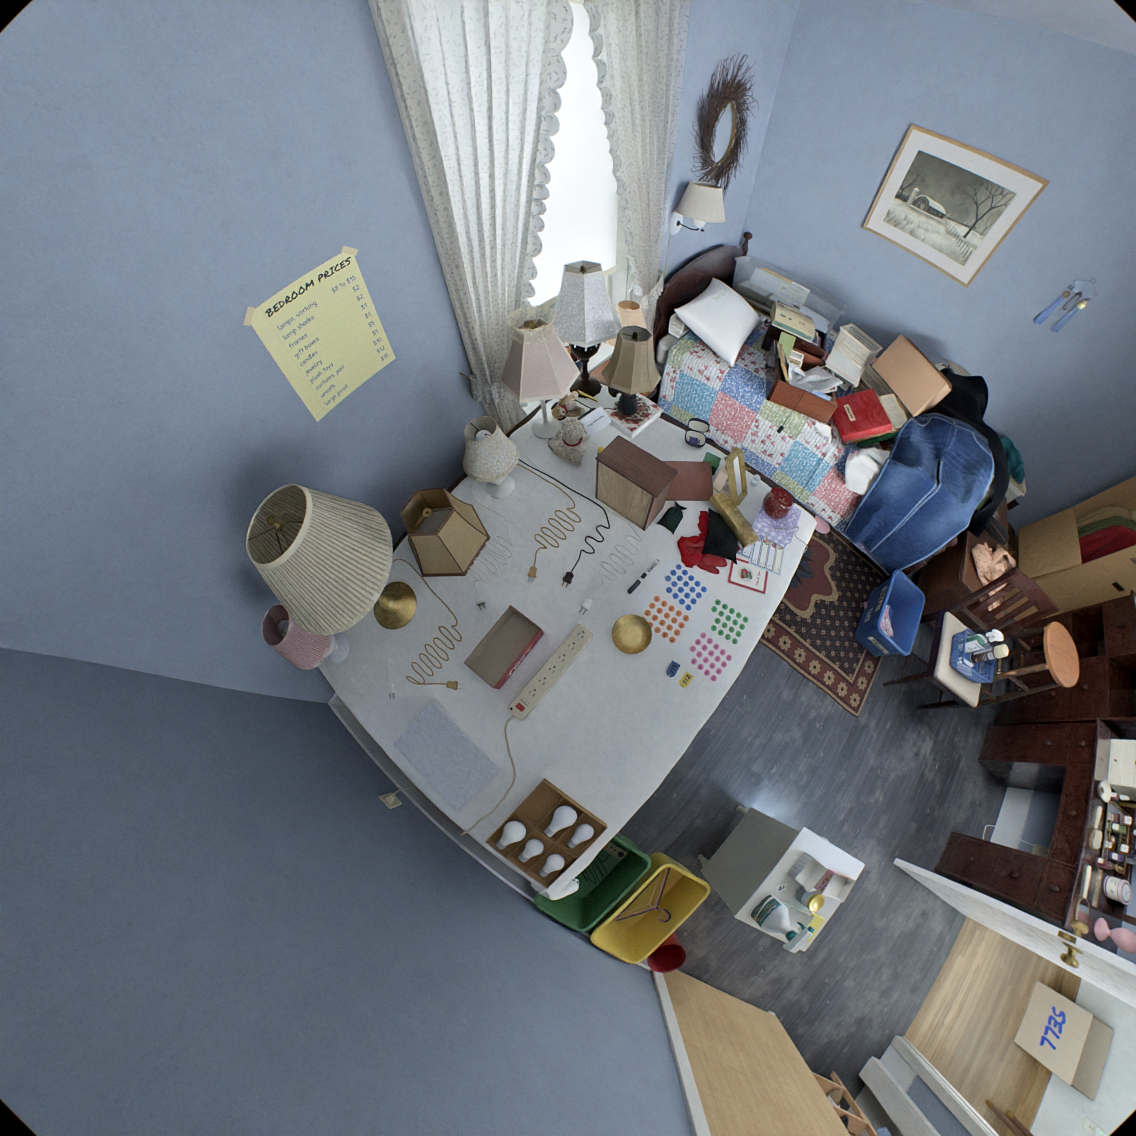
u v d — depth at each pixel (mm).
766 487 1193
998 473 984
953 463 1150
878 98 692
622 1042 554
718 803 1481
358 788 1140
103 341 262
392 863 883
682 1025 713
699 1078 488
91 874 204
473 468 1017
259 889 437
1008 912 537
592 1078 408
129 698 488
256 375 565
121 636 498
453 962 618
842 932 1080
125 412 349
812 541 1952
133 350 310
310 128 293
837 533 1966
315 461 860
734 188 1404
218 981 232
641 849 1418
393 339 823
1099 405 841
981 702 1358
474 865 1212
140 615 537
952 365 1274
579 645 987
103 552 407
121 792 332
